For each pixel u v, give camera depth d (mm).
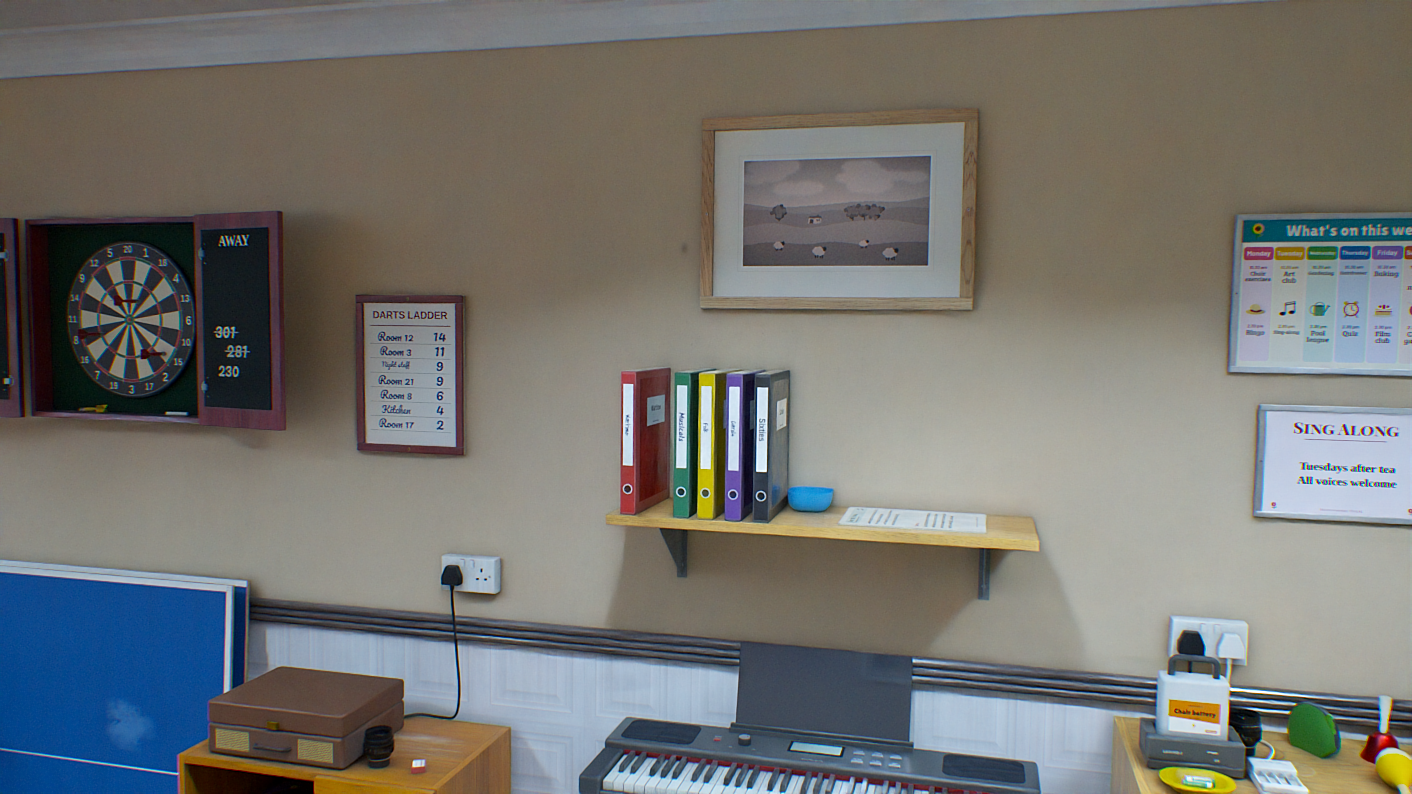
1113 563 2291
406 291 2684
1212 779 1925
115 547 2972
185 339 2834
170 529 2920
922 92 2327
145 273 2853
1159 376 2242
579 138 2538
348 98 2690
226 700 2464
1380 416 2132
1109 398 2270
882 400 2395
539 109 2560
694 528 2247
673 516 2268
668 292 2507
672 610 2558
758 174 2424
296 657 2842
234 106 2777
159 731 2816
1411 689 2159
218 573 2889
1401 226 2101
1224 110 2176
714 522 2235
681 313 2502
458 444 2653
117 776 2850
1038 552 2329
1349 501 2157
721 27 2422
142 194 2869
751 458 2314
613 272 2539
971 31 2292
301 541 2814
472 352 2648
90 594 2872
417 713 2725
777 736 2420
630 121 2503
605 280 2545
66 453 2994
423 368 2675
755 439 2209
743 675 2523
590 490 2592
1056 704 2341
